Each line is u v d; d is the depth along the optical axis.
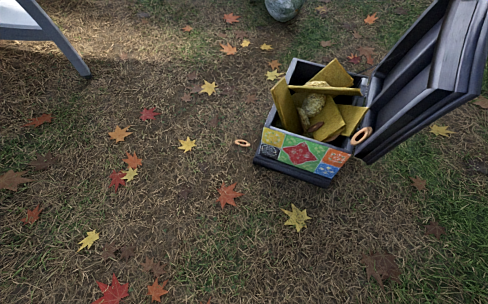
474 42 0.556
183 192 0.948
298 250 0.847
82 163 1.001
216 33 1.406
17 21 1.017
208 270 0.819
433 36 0.718
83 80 1.210
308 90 0.886
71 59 1.131
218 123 1.093
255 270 0.821
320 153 0.821
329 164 0.854
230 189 0.956
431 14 0.734
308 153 0.845
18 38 1.040
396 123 0.601
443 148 1.066
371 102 0.826
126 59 1.292
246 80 1.242
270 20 1.473
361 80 0.928
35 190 0.943
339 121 0.826
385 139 0.654
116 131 1.077
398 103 0.712
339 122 0.824
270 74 1.264
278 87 0.840
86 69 1.184
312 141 0.790
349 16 1.498
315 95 0.943
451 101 0.515
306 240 0.872
